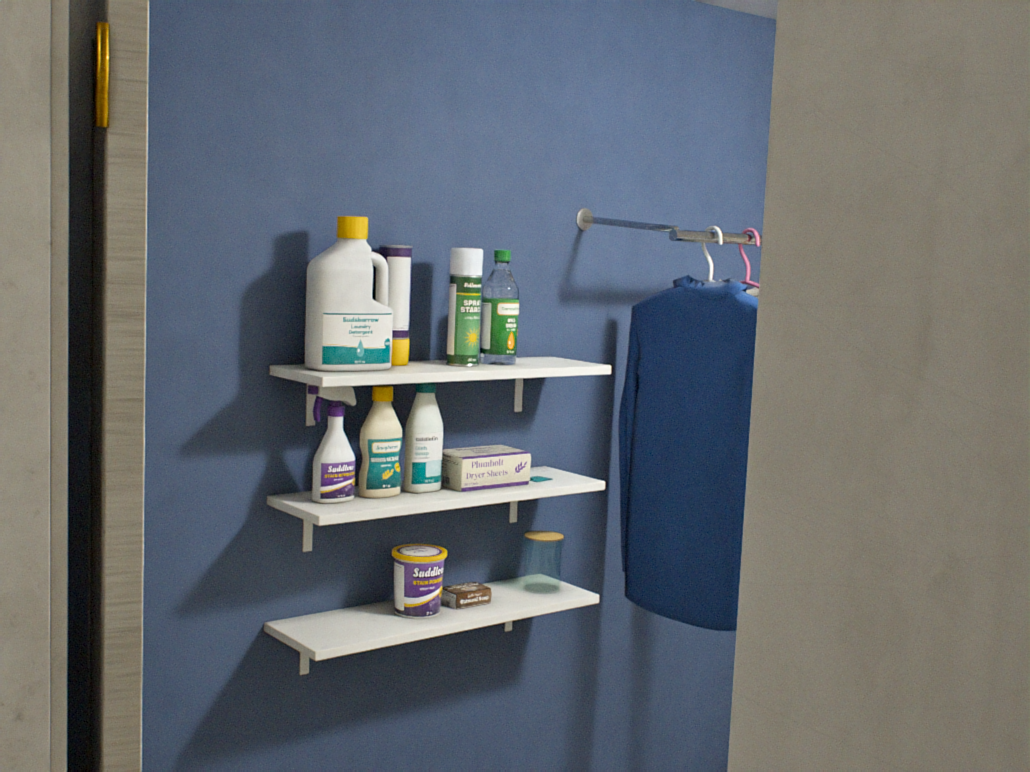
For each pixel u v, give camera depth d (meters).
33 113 1.047
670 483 2.714
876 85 0.256
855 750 0.267
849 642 0.267
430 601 2.427
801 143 0.272
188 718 2.284
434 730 2.658
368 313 2.260
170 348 2.179
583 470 2.849
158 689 2.239
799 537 0.276
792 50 0.273
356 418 2.441
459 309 2.426
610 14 2.741
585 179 2.751
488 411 2.651
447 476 2.474
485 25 2.530
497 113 2.575
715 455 2.621
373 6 2.359
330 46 2.310
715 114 2.992
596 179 2.771
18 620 1.088
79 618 1.352
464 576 2.661
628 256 2.862
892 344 0.256
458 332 2.431
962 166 0.242
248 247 2.251
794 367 0.276
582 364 2.592
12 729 1.096
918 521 0.252
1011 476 0.236
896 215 0.254
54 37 1.056
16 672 1.093
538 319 2.711
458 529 2.636
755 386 0.285
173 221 2.155
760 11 2.996
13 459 1.070
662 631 3.085
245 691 2.353
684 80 2.912
